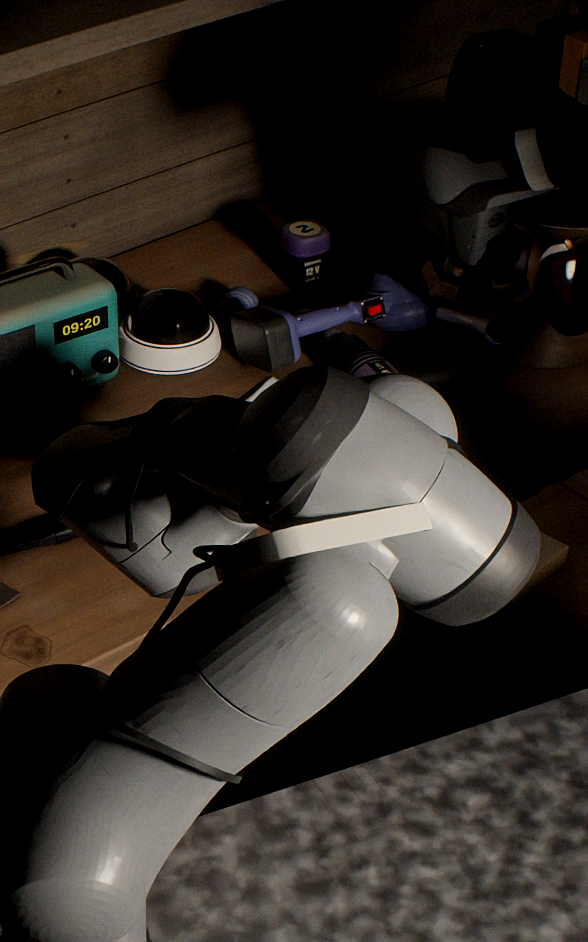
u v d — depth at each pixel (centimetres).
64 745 124.5
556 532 274.8
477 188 155.7
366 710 248.7
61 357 194.9
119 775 116.7
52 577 179.3
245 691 110.9
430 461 110.2
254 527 145.2
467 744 173.4
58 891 116.8
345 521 109.2
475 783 169.6
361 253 222.7
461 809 167.3
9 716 128.8
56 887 116.8
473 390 199.5
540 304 195.1
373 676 253.6
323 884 161.7
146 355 203.2
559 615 260.9
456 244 182.3
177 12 179.2
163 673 114.0
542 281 192.7
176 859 164.9
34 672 131.6
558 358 200.6
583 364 202.5
